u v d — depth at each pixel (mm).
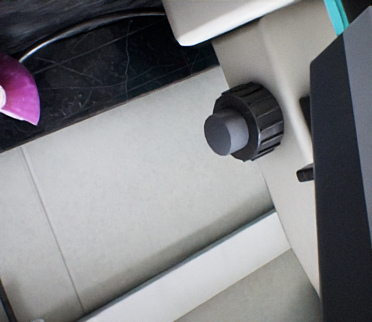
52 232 739
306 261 611
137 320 754
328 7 721
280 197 609
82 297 747
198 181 840
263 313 865
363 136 59
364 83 65
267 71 575
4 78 561
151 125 817
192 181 836
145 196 801
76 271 747
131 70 789
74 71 753
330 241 54
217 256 817
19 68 580
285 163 592
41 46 666
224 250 823
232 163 869
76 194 758
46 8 532
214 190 851
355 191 55
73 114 746
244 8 505
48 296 728
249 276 861
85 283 751
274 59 569
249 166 882
